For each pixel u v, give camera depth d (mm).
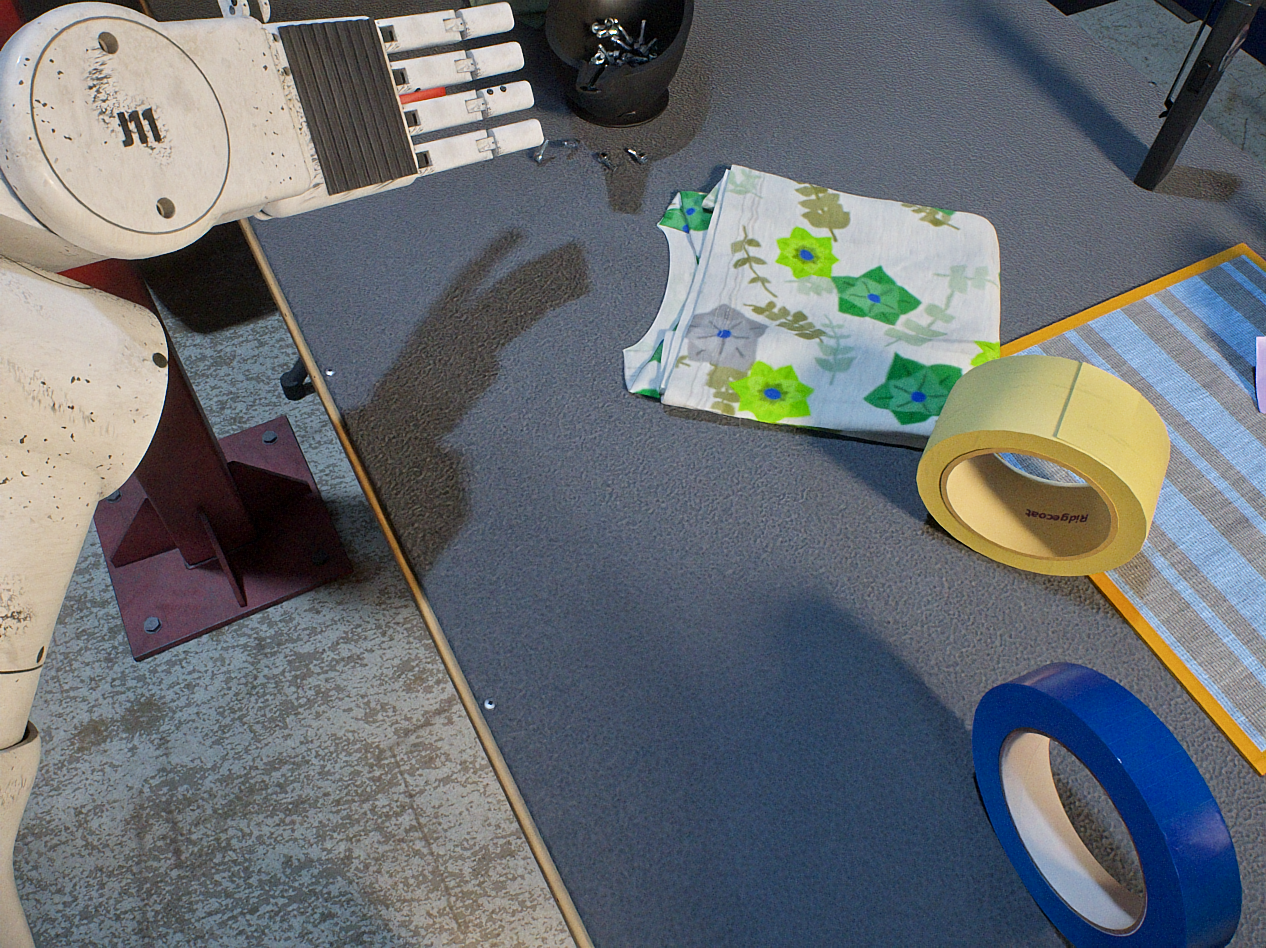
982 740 446
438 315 631
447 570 530
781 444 582
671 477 567
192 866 1230
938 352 598
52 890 1208
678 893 443
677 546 542
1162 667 510
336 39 470
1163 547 547
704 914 439
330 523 1496
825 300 635
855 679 502
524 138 561
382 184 497
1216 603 529
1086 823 465
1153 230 695
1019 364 488
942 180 717
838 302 634
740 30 814
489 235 672
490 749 484
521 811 468
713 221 669
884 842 458
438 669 1385
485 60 544
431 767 1308
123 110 343
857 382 596
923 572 538
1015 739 426
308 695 1358
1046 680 401
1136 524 471
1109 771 367
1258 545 550
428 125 525
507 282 648
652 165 717
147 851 1238
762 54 796
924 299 641
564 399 596
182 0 818
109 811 1263
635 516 552
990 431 470
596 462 572
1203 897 350
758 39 808
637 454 576
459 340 620
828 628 518
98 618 1412
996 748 437
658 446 579
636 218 685
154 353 372
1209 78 646
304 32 454
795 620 520
